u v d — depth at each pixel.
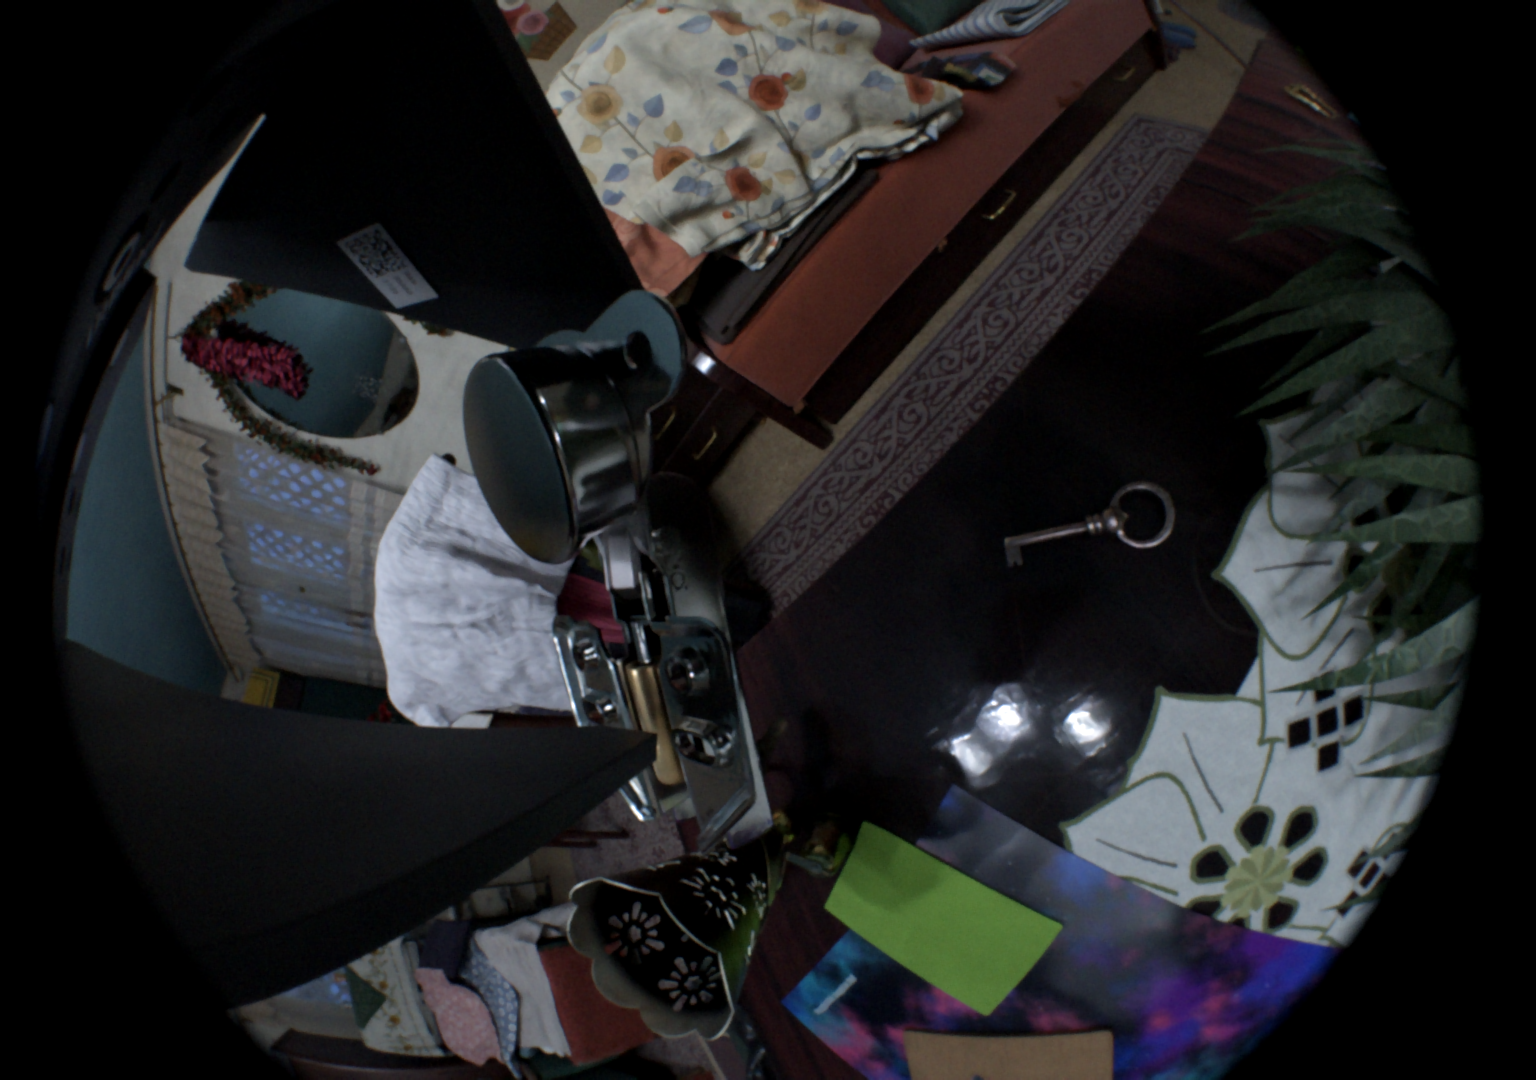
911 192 0.619
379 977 0.600
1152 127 0.450
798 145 0.497
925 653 0.185
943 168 0.590
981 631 0.168
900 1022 0.107
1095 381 0.151
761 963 0.176
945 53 0.526
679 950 0.109
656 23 0.290
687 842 0.259
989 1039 0.074
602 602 0.700
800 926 0.172
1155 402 0.127
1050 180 0.679
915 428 0.887
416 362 0.997
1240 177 0.074
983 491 0.185
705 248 0.578
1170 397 0.122
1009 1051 0.063
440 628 0.543
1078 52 0.364
